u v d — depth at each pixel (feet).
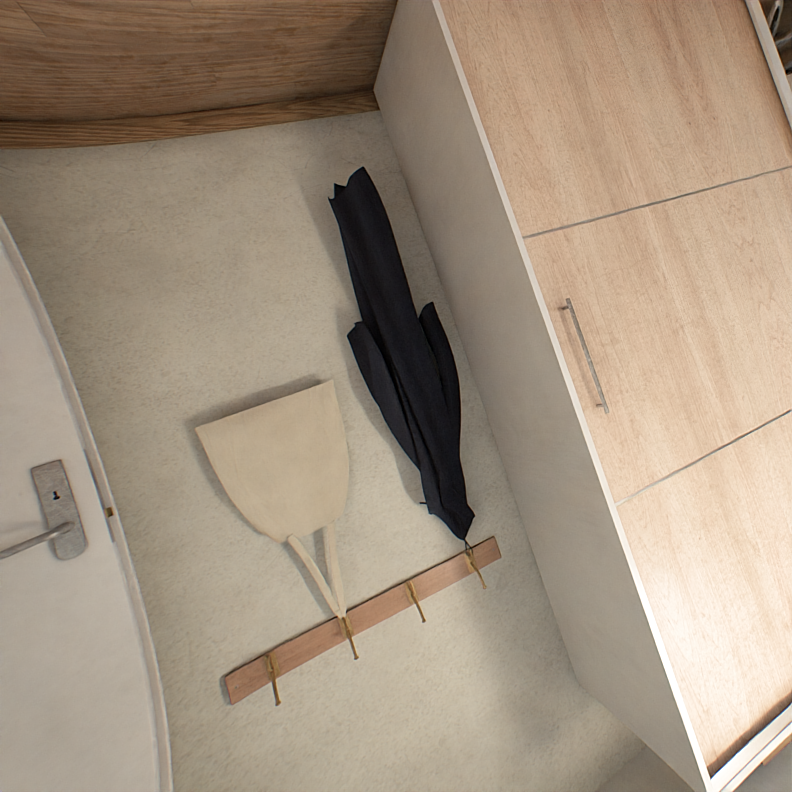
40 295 5.351
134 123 5.818
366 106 6.828
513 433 6.173
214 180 6.068
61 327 5.364
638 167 5.544
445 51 4.842
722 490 5.330
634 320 5.240
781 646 5.317
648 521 4.961
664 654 4.685
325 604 5.853
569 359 4.901
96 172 5.664
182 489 5.519
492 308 5.648
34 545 4.530
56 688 4.644
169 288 5.742
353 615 5.891
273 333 6.064
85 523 4.769
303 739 5.612
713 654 5.011
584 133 5.348
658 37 5.918
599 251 5.206
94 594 4.740
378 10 5.467
